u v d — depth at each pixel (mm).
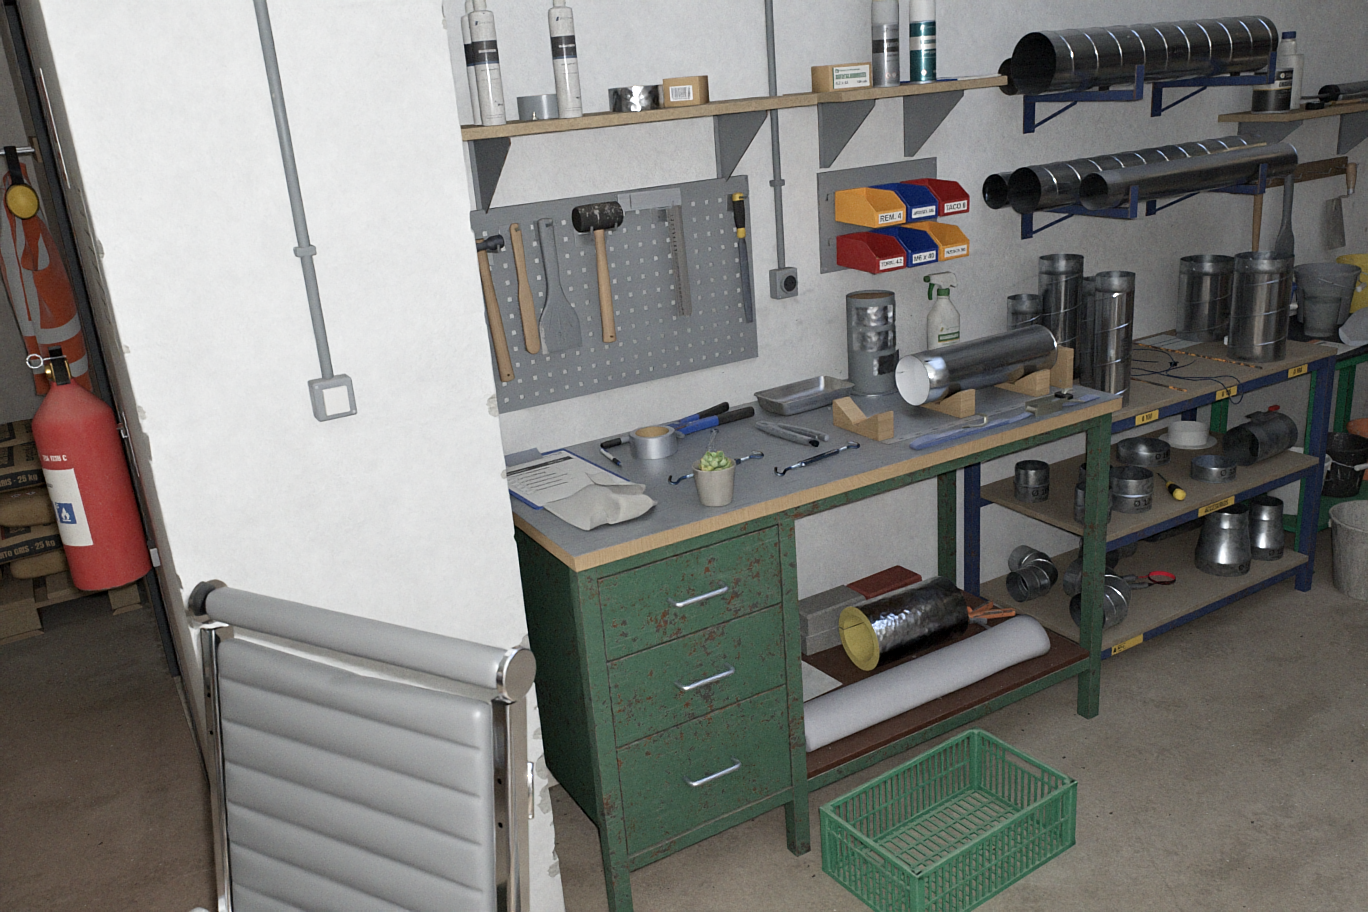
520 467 2599
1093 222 3469
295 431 1949
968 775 2864
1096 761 2879
